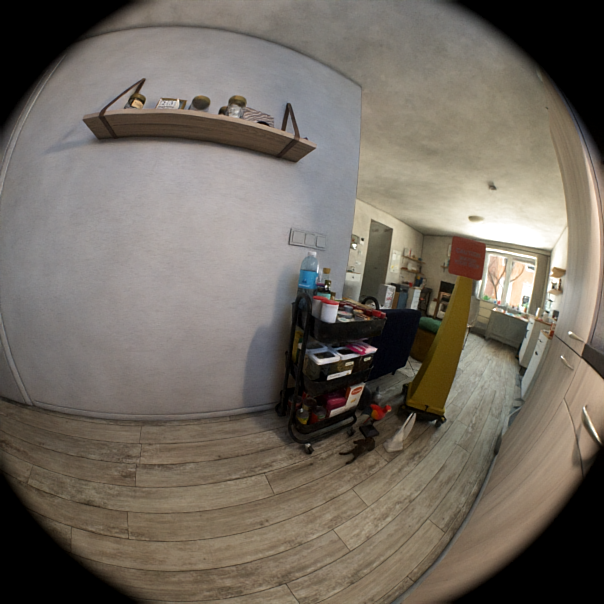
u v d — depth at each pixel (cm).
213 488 53.8
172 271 72.3
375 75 67.4
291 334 86.6
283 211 88.1
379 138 146.9
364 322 78.0
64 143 25.8
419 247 502.6
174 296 75.2
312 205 93.9
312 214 95.3
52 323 44.7
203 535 30.9
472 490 40.1
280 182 83.3
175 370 82.1
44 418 34.4
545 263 181.6
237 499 51.4
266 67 56.7
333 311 69.8
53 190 31.7
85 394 57.7
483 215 219.6
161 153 55.2
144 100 33.5
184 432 80.1
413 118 99.7
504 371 161.9
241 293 89.3
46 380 42.4
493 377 151.4
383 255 484.6
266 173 79.0
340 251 109.2
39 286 37.9
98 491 25.8
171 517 33.5
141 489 39.3
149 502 35.4
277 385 113.0
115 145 42.7
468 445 72.0
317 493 58.9
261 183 79.5
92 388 60.0
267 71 58.2
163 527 27.6
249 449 80.5
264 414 108.6
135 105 31.4
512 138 53.2
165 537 23.8
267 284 94.2
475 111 56.2
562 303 33.9
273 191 83.1
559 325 33.7
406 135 127.0
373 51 46.1
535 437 19.7
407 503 47.4
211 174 68.5
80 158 35.0
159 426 77.6
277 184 82.9
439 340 101.3
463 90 45.0
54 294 44.0
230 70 50.6
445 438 83.9
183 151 59.4
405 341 148.5
